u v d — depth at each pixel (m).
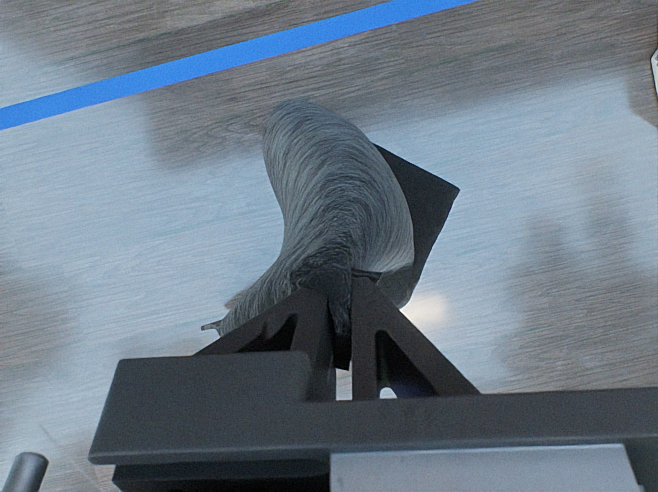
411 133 0.439
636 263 0.449
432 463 0.076
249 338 0.107
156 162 0.442
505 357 0.458
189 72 0.435
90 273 0.452
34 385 0.462
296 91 0.436
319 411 0.080
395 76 0.435
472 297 0.453
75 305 0.455
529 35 0.431
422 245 0.441
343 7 0.429
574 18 0.429
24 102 0.438
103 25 0.431
